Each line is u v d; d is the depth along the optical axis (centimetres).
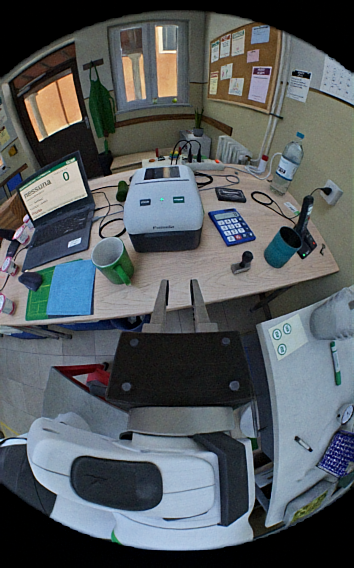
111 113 102.6
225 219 45.5
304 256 40.6
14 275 38.7
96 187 58.4
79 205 49.1
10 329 67.0
